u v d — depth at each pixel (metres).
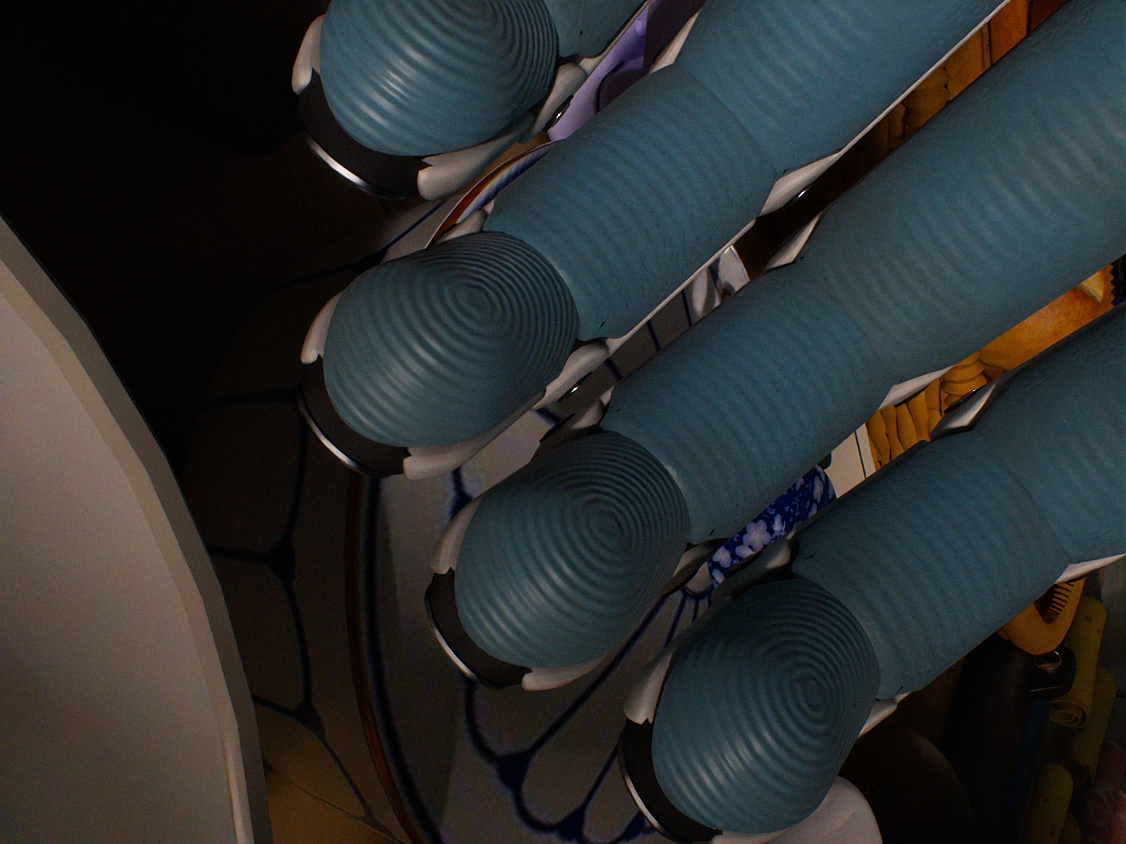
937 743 0.558
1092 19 0.075
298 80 0.060
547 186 0.082
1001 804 0.521
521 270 0.075
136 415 0.075
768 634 0.073
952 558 0.084
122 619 0.083
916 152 0.086
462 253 0.072
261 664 0.150
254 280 0.204
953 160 0.083
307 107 0.061
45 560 0.083
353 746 0.144
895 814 0.327
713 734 0.067
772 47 0.082
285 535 0.142
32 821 0.092
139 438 0.076
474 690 0.140
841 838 0.244
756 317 0.091
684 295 0.176
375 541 0.129
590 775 0.157
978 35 0.359
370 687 0.129
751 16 0.082
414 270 0.067
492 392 0.067
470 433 0.067
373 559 0.129
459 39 0.058
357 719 0.140
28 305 0.069
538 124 0.076
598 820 0.162
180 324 0.192
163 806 0.086
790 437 0.089
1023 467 0.086
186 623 0.080
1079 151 0.076
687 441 0.085
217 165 0.197
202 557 0.080
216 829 0.085
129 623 0.083
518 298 0.072
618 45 0.253
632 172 0.083
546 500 0.071
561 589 0.069
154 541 0.078
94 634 0.085
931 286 0.086
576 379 0.084
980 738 0.541
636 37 0.259
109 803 0.089
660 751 0.069
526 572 0.069
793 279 0.093
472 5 0.059
